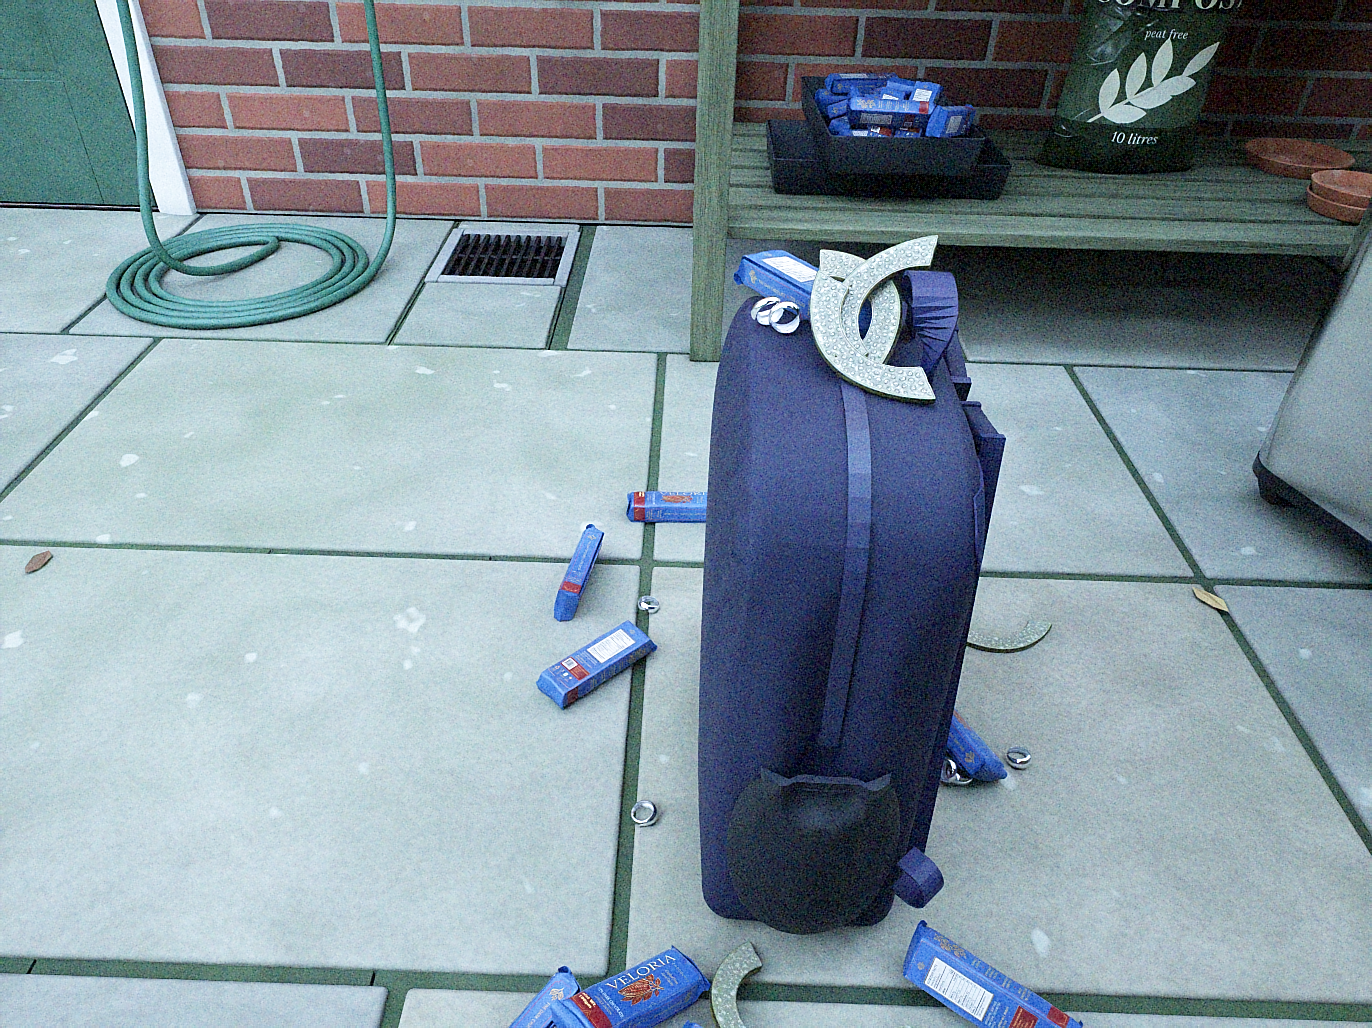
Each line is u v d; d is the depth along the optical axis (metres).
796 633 0.525
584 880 0.733
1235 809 0.798
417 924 0.701
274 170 1.808
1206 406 1.335
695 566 1.043
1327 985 0.680
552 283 1.622
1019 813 0.790
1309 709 0.889
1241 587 1.026
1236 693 0.902
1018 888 0.736
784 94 1.706
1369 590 1.027
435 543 1.057
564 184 1.810
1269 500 1.145
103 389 1.314
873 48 1.658
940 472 0.512
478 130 1.756
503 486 1.146
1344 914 0.724
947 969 0.650
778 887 0.616
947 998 0.651
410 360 1.393
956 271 1.699
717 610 0.568
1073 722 0.870
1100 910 0.722
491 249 1.735
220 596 0.980
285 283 1.599
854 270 0.587
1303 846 0.771
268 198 1.840
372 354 1.405
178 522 1.077
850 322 0.573
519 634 0.945
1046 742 0.851
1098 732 0.861
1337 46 1.638
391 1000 0.663
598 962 0.681
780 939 0.699
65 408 1.266
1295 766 0.835
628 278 1.646
